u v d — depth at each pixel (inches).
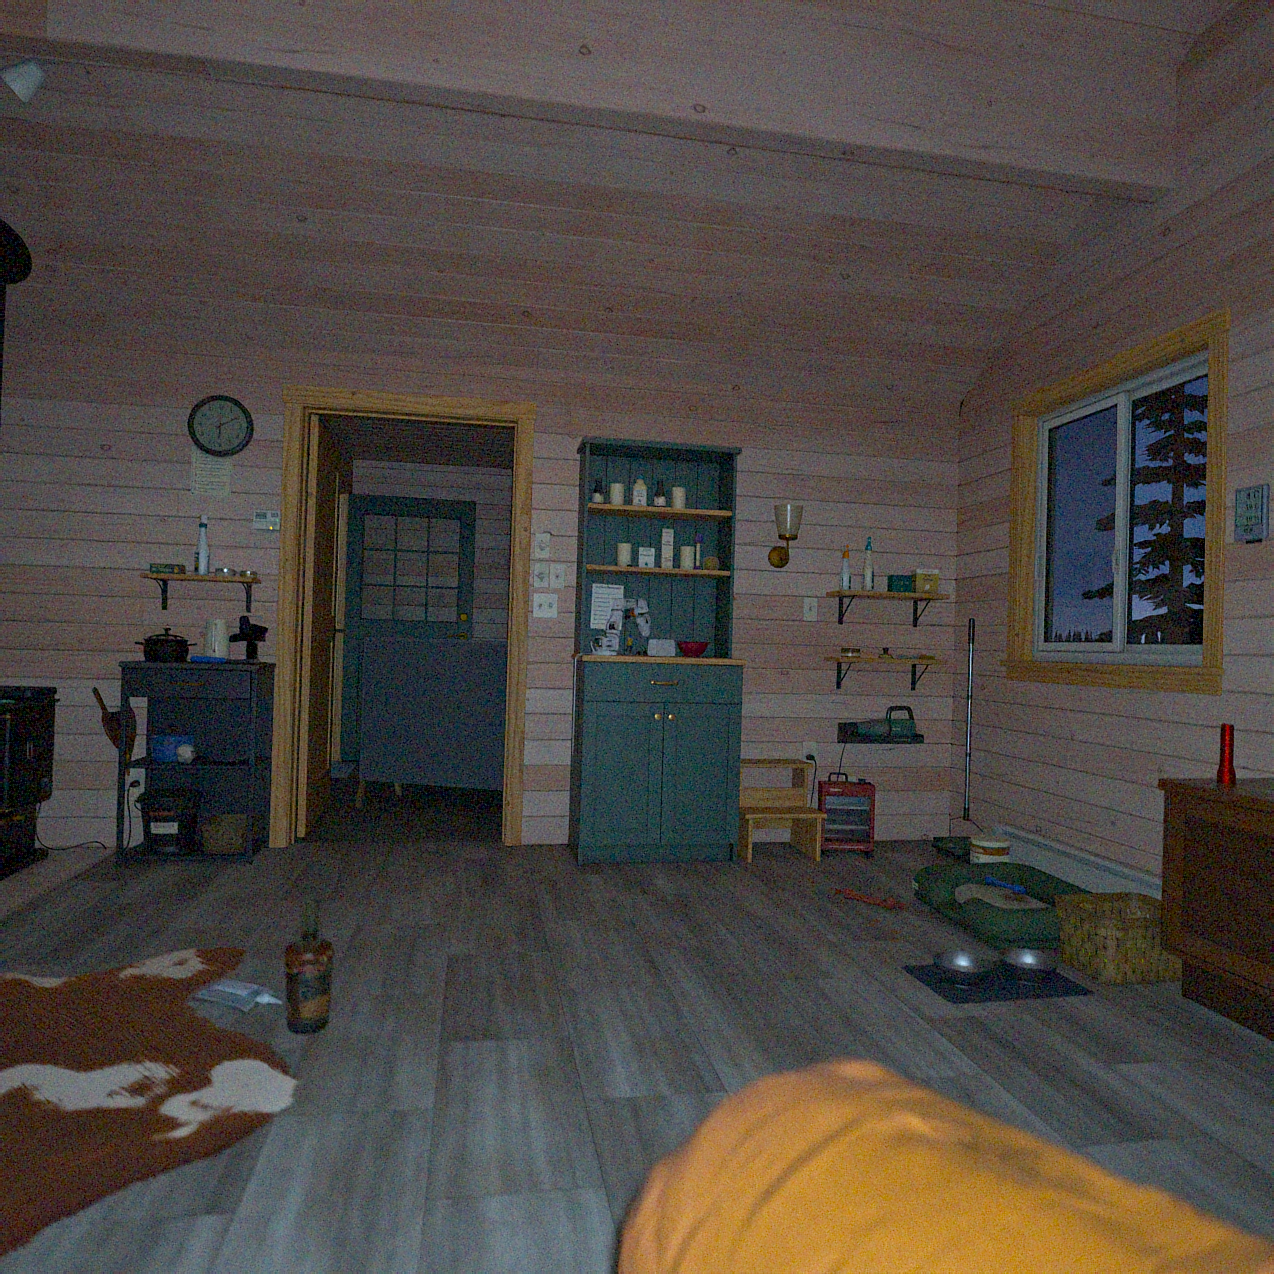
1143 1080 79.17
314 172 131.13
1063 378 149.22
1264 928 87.35
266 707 157.39
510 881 140.27
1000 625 165.65
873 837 164.86
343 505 271.07
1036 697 154.02
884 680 178.73
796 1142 25.25
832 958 109.23
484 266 146.93
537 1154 65.25
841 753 177.07
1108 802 135.54
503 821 167.94
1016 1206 21.89
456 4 107.78
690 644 162.24
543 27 109.65
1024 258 152.07
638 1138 67.82
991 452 170.00
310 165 130.16
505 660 190.00
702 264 149.28
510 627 168.29
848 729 174.28
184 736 147.58
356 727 270.14
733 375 171.21
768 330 162.28
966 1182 22.86
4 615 150.50
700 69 113.18
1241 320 113.88
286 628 158.04
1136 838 129.49
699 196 138.64
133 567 154.17
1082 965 105.74
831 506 176.87
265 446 158.09
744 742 173.65
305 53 104.65
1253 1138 69.68
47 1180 59.59
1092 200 142.96
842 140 116.66
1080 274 145.85
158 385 154.96
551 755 166.90
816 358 168.79
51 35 99.73
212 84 119.46
